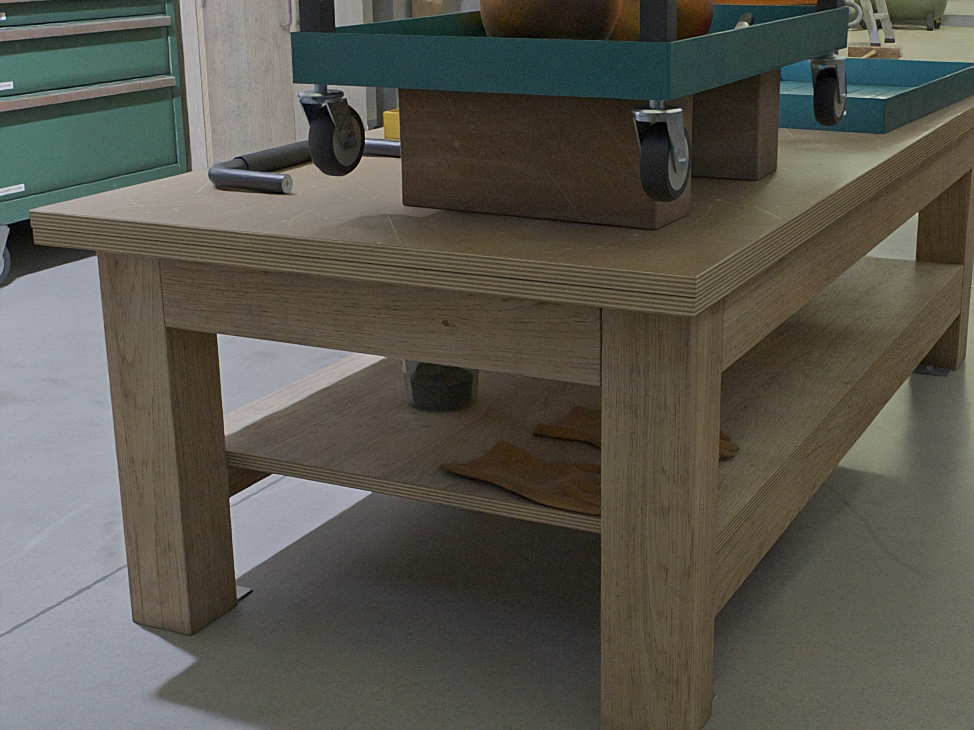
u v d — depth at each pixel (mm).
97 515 2038
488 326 1400
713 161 1709
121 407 1639
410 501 2078
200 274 1539
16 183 3286
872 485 2123
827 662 1616
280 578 1836
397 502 2075
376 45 1390
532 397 1889
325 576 1840
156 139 3690
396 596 1784
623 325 1336
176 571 1668
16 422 2425
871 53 8603
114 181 3567
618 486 1382
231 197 1622
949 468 2186
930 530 1964
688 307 1255
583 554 1898
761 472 1625
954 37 10320
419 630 1697
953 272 2544
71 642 1676
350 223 1475
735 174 1703
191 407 1637
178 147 3766
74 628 1709
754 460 1661
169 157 3742
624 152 1420
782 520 1677
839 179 1704
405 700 1544
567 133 1445
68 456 2267
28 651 1656
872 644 1655
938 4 10896
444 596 1783
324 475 1652
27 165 3309
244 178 1649
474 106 1489
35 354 2812
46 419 2438
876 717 1503
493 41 1335
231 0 3839
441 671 1603
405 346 1448
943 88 2331
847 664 1611
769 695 1548
